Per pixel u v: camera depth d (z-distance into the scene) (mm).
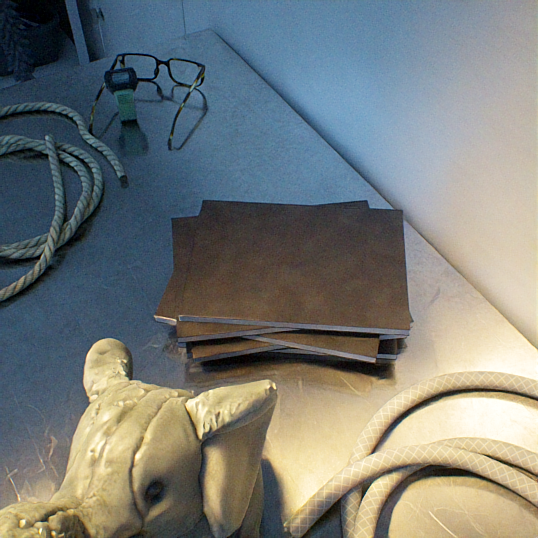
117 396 435
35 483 621
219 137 955
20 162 921
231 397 450
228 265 722
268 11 967
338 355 679
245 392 455
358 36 797
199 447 439
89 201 853
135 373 699
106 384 464
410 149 792
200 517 453
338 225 761
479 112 667
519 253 694
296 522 577
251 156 927
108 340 512
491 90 641
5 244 805
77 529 369
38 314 750
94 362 482
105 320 744
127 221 845
